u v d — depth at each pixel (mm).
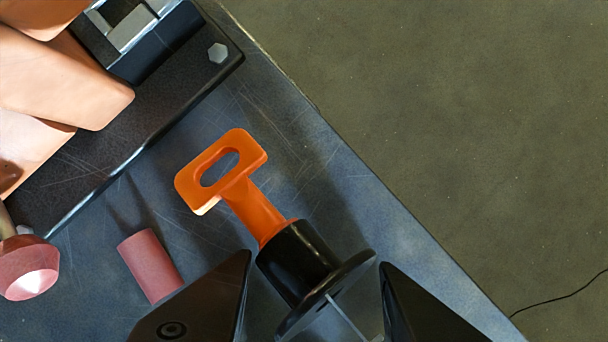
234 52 267
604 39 1138
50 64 189
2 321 283
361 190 270
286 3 1198
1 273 196
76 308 280
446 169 1152
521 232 1133
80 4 174
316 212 272
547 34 1148
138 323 116
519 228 1133
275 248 156
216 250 275
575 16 1145
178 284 259
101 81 228
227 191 175
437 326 129
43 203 271
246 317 272
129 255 256
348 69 1179
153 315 120
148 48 244
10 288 197
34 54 178
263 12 1201
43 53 182
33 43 176
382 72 1173
